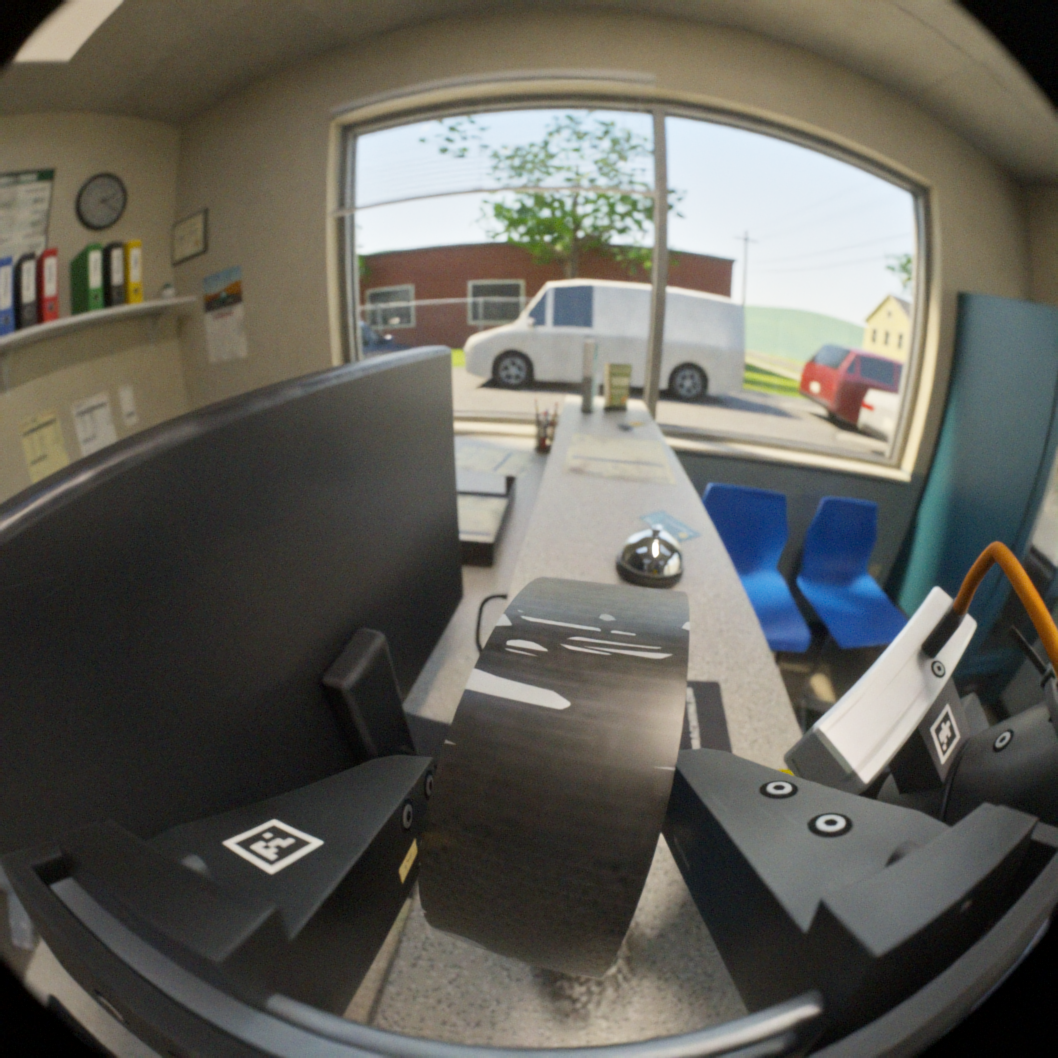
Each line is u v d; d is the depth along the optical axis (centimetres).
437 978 12.1
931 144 56.0
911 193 80.9
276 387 19.7
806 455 143.4
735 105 84.1
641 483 72.4
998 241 61.8
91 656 9.2
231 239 135.2
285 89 97.7
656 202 116.4
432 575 42.5
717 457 146.4
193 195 124.4
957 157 51.6
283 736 20.5
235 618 17.2
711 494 144.3
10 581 6.0
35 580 7.1
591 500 65.7
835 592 136.0
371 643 27.7
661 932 14.2
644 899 16.4
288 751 20.8
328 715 25.3
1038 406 53.5
